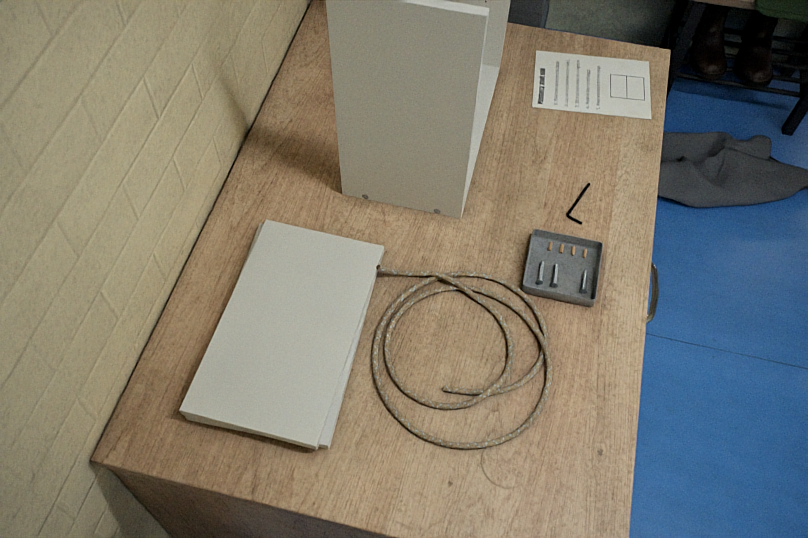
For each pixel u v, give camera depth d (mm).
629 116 1376
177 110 1071
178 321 1140
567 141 1344
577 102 1394
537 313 1147
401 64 1009
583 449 1042
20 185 770
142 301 1089
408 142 1129
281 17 1403
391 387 1087
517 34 1492
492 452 1038
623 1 2545
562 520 991
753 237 2224
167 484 1086
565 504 1002
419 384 1090
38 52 755
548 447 1043
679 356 2013
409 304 1153
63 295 887
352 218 1247
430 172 1173
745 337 2047
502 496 1006
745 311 2090
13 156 750
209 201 1250
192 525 1278
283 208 1256
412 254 1211
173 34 1014
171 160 1084
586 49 1471
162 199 1082
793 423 1919
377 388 1086
